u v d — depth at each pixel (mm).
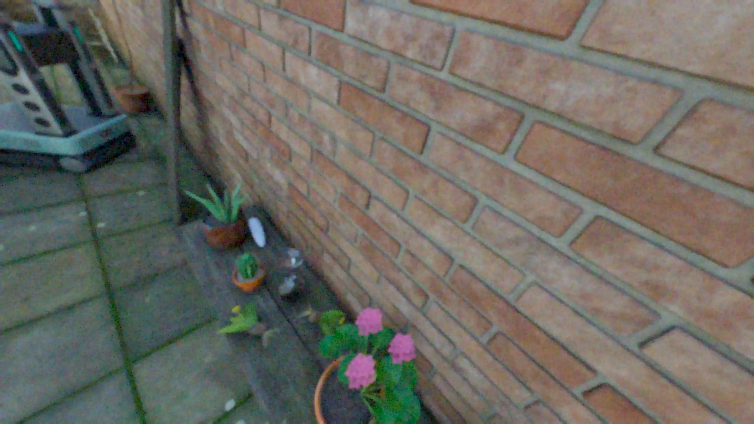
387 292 644
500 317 423
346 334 543
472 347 492
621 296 294
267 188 1015
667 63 215
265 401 619
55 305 1015
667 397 295
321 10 479
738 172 208
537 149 304
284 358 701
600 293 308
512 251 370
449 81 357
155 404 864
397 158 465
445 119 374
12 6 3129
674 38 208
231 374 980
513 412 478
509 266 383
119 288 1123
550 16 255
